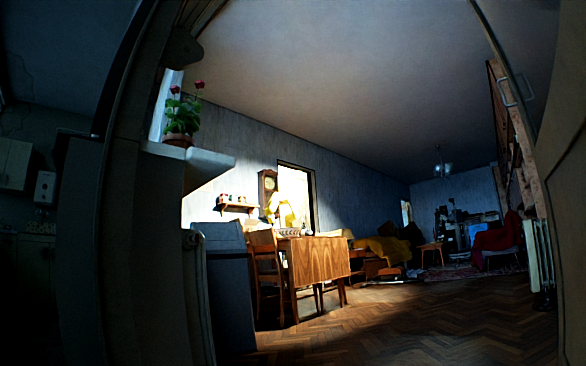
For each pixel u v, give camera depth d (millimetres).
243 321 1325
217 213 2703
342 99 3250
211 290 1263
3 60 825
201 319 739
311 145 4462
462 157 6076
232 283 1347
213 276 1291
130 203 421
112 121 397
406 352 1160
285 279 2002
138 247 454
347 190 5165
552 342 843
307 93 3027
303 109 3385
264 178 3240
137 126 451
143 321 420
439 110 3709
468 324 1393
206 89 2594
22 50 925
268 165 3519
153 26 486
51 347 780
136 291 426
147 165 503
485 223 4785
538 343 884
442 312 1771
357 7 1822
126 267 389
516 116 1875
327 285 4019
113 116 399
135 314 410
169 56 553
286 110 3351
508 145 2712
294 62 2438
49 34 1011
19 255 1183
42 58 1171
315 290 2241
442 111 3743
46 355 664
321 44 2230
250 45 2093
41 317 1213
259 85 2725
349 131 4218
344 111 3562
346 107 3460
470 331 1271
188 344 489
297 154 4097
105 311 330
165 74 1767
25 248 1259
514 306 1506
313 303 2761
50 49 1151
